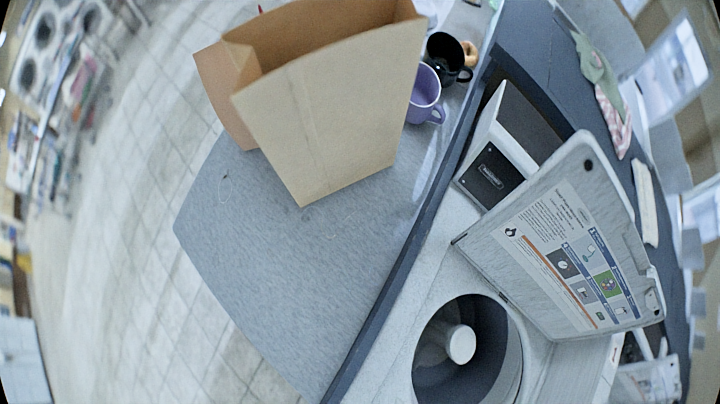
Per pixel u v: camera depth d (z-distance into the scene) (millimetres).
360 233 545
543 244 331
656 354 265
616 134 396
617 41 419
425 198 565
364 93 306
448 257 543
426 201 527
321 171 442
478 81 550
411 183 571
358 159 469
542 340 497
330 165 438
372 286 522
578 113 401
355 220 550
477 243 471
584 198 223
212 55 341
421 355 879
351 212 554
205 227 537
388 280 499
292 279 520
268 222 544
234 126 473
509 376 576
